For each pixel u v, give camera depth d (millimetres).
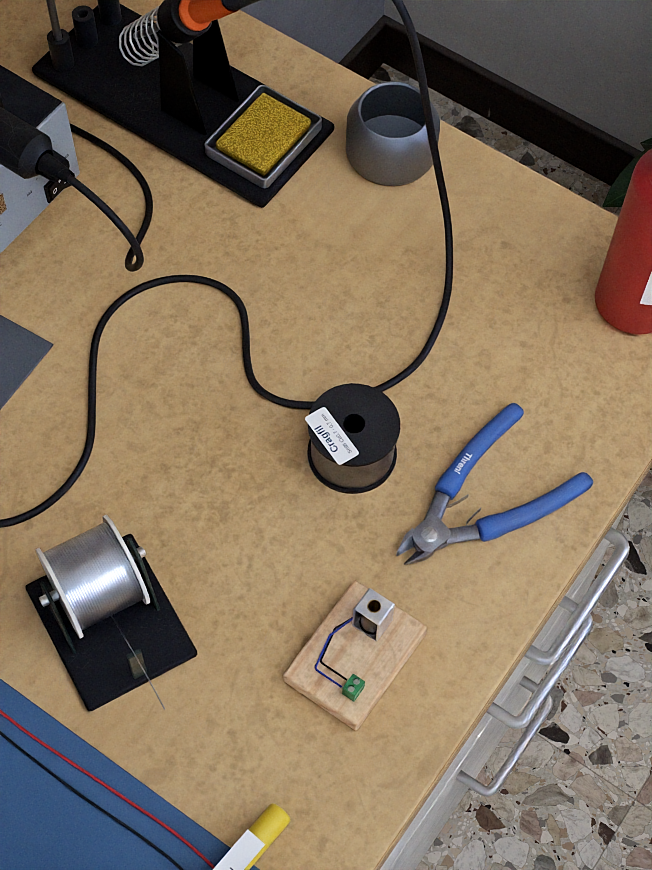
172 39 927
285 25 1720
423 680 814
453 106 1978
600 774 1549
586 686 1595
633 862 1506
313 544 852
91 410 886
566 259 950
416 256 949
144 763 789
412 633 814
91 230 955
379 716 804
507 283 940
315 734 798
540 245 955
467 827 1521
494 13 1824
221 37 950
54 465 873
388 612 792
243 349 909
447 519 860
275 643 823
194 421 889
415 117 992
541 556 850
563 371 910
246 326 916
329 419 847
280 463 876
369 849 769
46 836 768
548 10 1764
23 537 851
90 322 921
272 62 1025
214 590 837
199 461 876
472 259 949
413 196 972
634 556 1669
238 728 799
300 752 793
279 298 932
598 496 869
